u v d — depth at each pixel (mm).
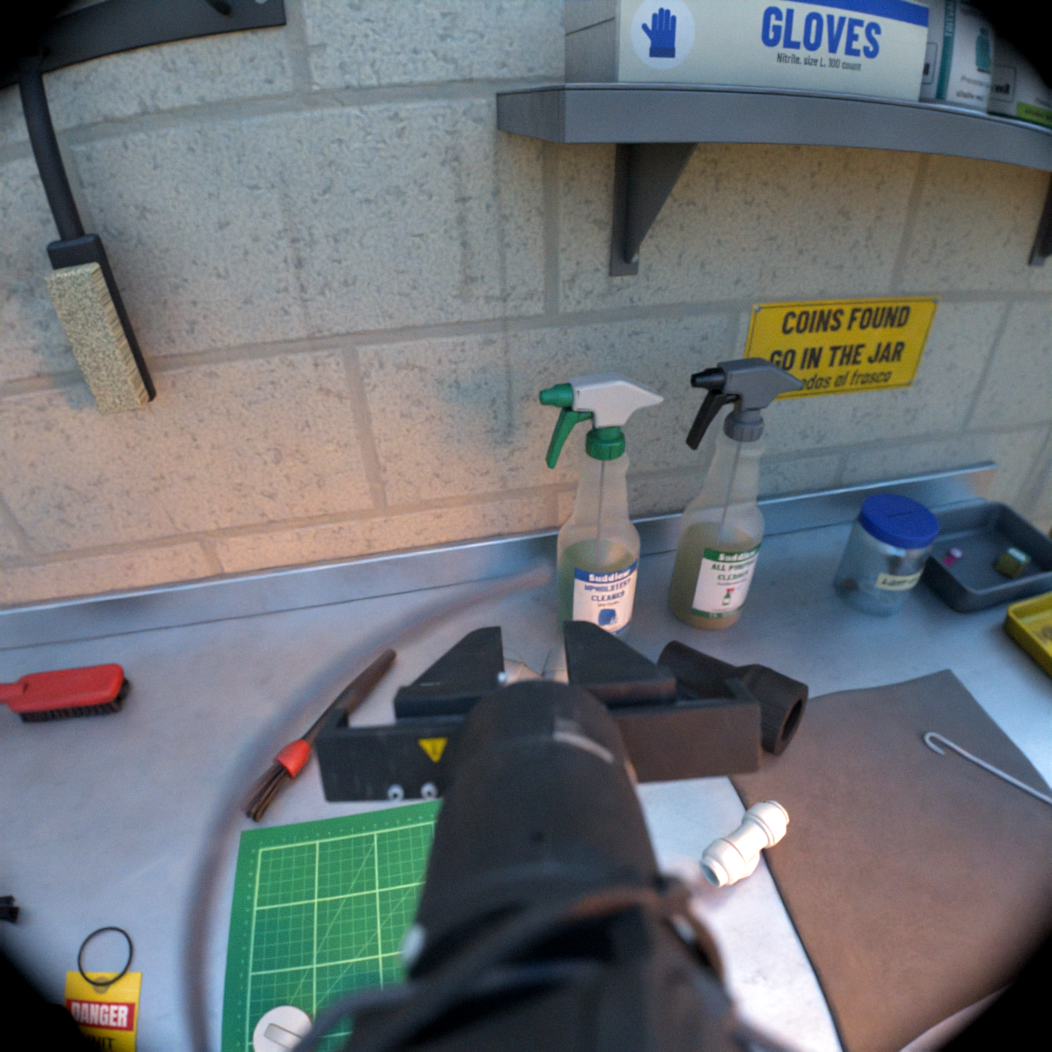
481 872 110
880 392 721
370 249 515
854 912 421
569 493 716
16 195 423
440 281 544
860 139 328
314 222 493
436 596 729
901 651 633
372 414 607
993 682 589
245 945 414
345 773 196
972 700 569
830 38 333
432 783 196
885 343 677
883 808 488
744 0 314
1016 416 796
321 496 651
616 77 331
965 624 658
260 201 474
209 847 76
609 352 619
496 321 576
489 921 101
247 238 488
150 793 520
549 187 514
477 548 717
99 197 442
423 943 103
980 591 639
